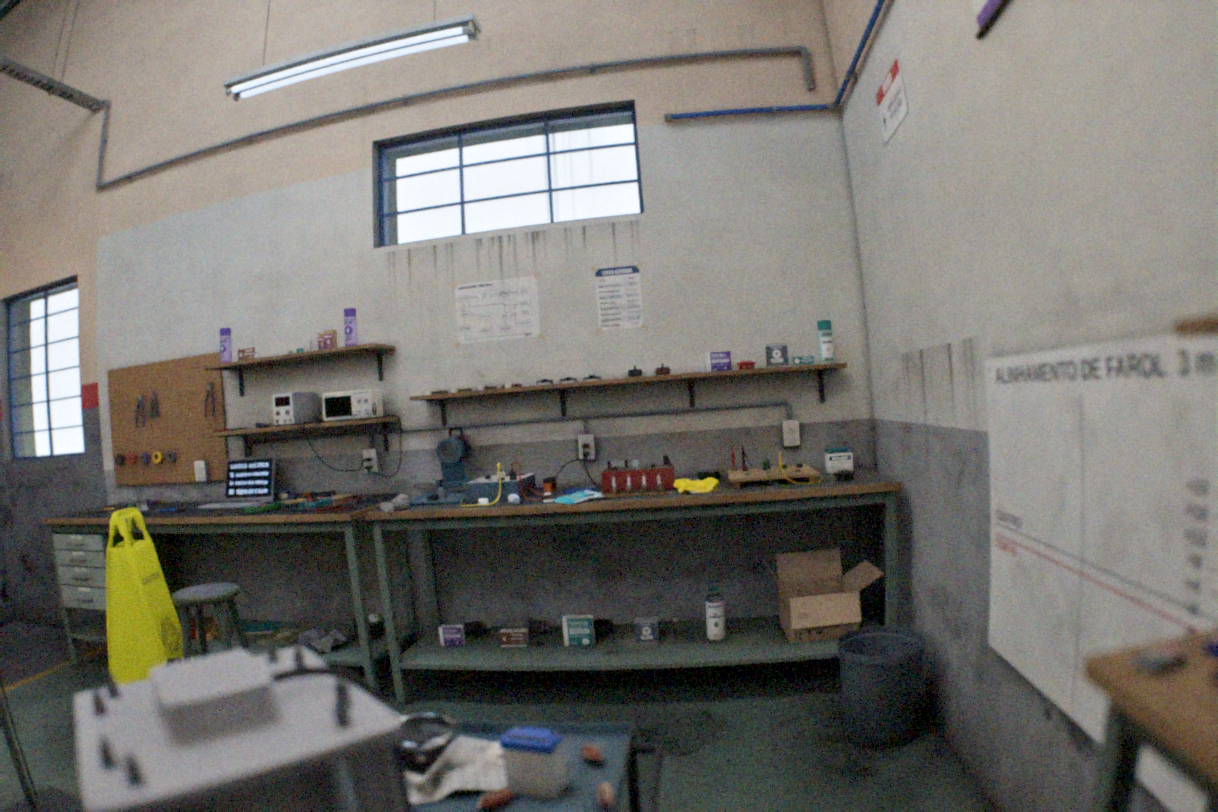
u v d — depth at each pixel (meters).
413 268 3.307
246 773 0.677
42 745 2.074
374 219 3.342
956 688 2.033
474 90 3.236
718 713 2.567
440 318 3.301
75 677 2.875
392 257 3.317
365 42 2.510
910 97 2.046
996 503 1.670
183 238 3.463
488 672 3.168
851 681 2.173
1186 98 0.759
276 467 3.440
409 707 2.764
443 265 3.289
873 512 3.112
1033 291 1.409
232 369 3.357
